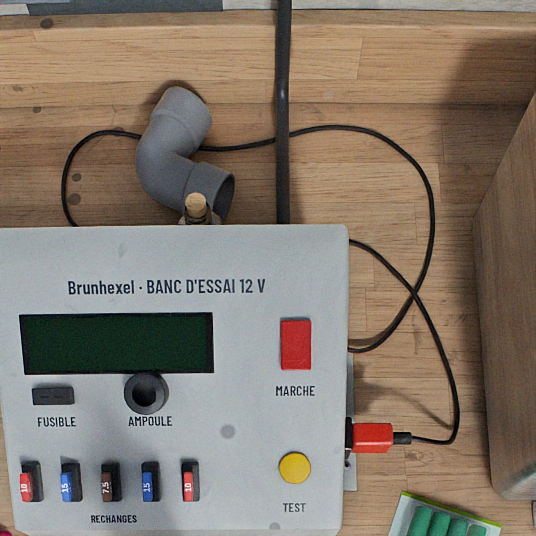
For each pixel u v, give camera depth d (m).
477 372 0.538
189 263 0.415
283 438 0.445
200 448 0.447
